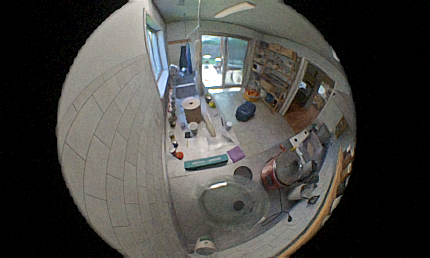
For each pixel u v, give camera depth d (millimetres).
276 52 1476
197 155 708
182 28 1306
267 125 2111
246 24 1139
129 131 295
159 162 546
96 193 60
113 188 128
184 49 1799
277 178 396
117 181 156
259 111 2444
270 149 722
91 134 101
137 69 365
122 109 257
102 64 102
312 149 623
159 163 541
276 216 350
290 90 1757
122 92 253
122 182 176
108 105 175
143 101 465
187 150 733
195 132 792
